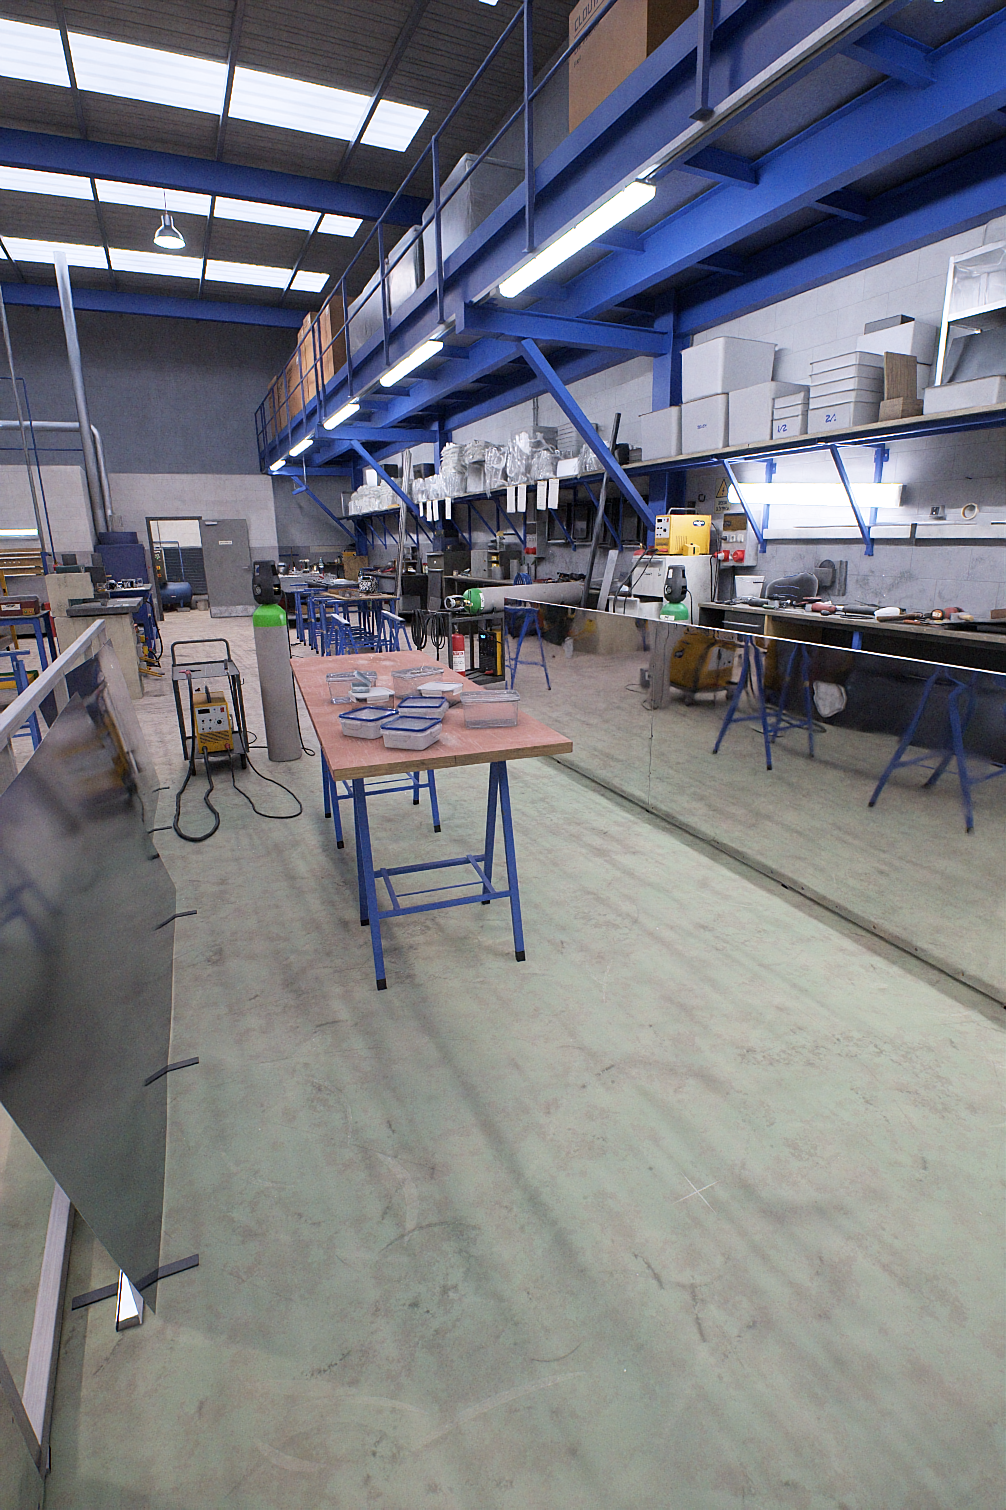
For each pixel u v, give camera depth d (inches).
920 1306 52.30
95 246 463.10
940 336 163.71
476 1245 58.15
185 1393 47.31
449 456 387.79
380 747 83.56
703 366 204.10
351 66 292.07
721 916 109.67
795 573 214.05
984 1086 74.02
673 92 124.54
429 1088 75.59
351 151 349.58
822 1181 63.44
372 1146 68.17
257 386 653.50
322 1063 79.39
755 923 107.47
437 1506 41.37
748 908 111.91
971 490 162.86
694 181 160.73
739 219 159.42
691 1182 63.74
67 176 370.34
